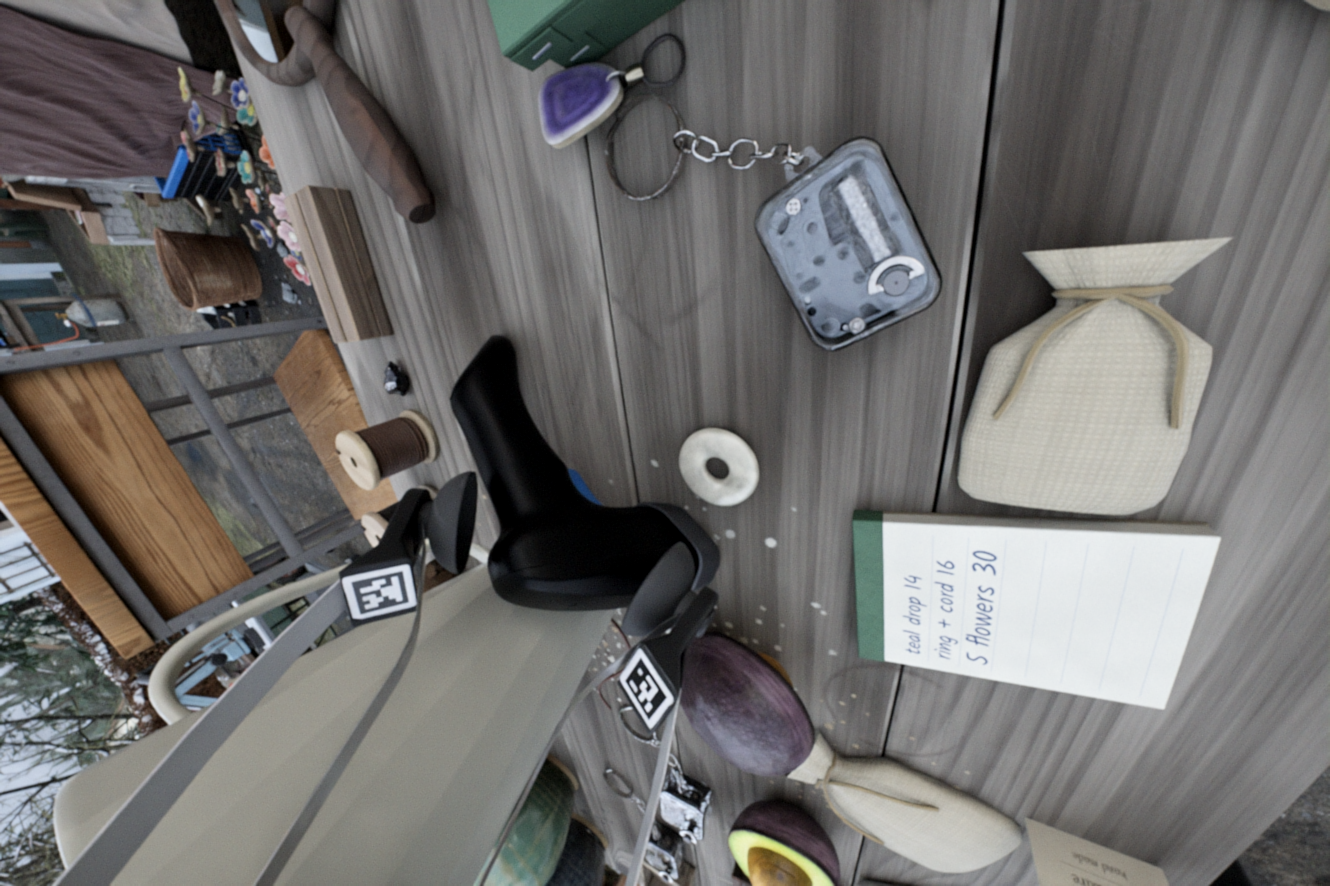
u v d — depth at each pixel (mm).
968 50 98
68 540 534
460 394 174
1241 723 125
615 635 275
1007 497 128
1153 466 106
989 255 112
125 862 67
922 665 166
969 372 126
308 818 77
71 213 1724
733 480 175
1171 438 102
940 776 194
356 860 107
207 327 2577
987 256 113
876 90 109
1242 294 91
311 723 123
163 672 143
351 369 307
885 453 148
